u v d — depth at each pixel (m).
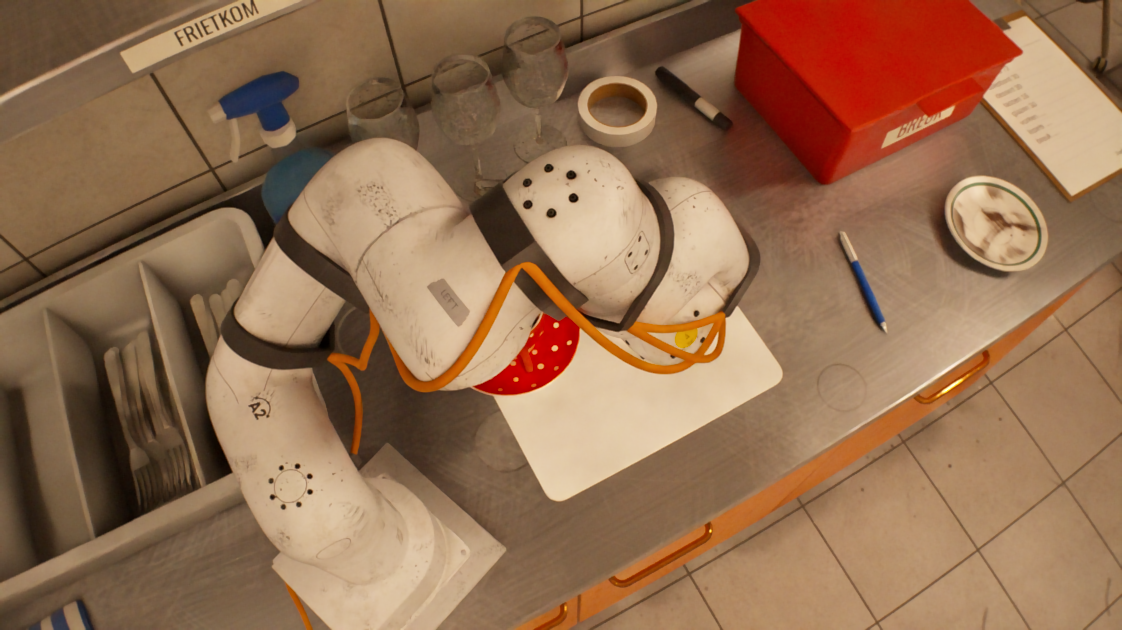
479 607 0.726
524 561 0.745
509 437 0.806
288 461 0.498
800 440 0.792
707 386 0.821
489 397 0.828
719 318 0.591
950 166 0.953
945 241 0.900
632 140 0.974
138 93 0.728
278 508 0.486
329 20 0.778
